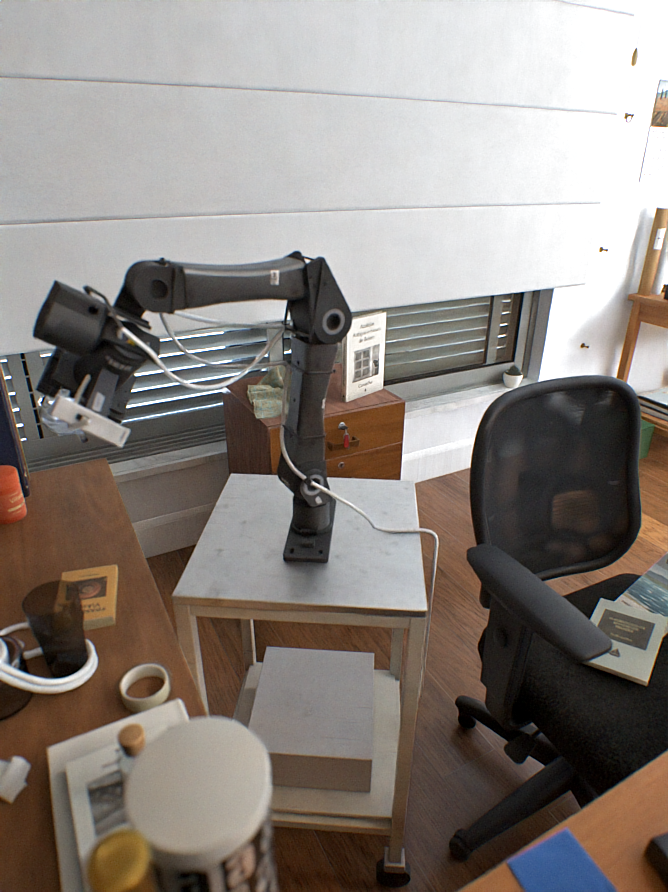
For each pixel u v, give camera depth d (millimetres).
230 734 418
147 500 2085
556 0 2036
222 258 1844
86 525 1059
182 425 2237
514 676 964
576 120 2284
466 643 1781
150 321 1816
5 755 643
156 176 1662
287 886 1171
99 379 713
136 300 709
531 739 1073
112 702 710
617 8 2168
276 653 1322
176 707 671
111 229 1661
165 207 1706
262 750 407
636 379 3204
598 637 804
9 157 1481
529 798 1221
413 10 1816
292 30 1677
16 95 1437
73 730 674
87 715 693
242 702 1320
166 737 416
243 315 1953
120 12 1469
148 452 2107
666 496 2573
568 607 858
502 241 2348
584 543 1291
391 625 861
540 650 1098
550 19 2054
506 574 930
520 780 1379
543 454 1213
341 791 1131
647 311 2802
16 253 1573
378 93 1870
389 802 1112
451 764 1418
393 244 2117
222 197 1771
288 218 1894
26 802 595
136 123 1586
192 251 1792
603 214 2592
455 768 1408
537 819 1295
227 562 940
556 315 2703
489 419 1063
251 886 394
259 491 1143
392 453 1913
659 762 628
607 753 905
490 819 1199
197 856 349
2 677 650
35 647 790
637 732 938
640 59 2349
